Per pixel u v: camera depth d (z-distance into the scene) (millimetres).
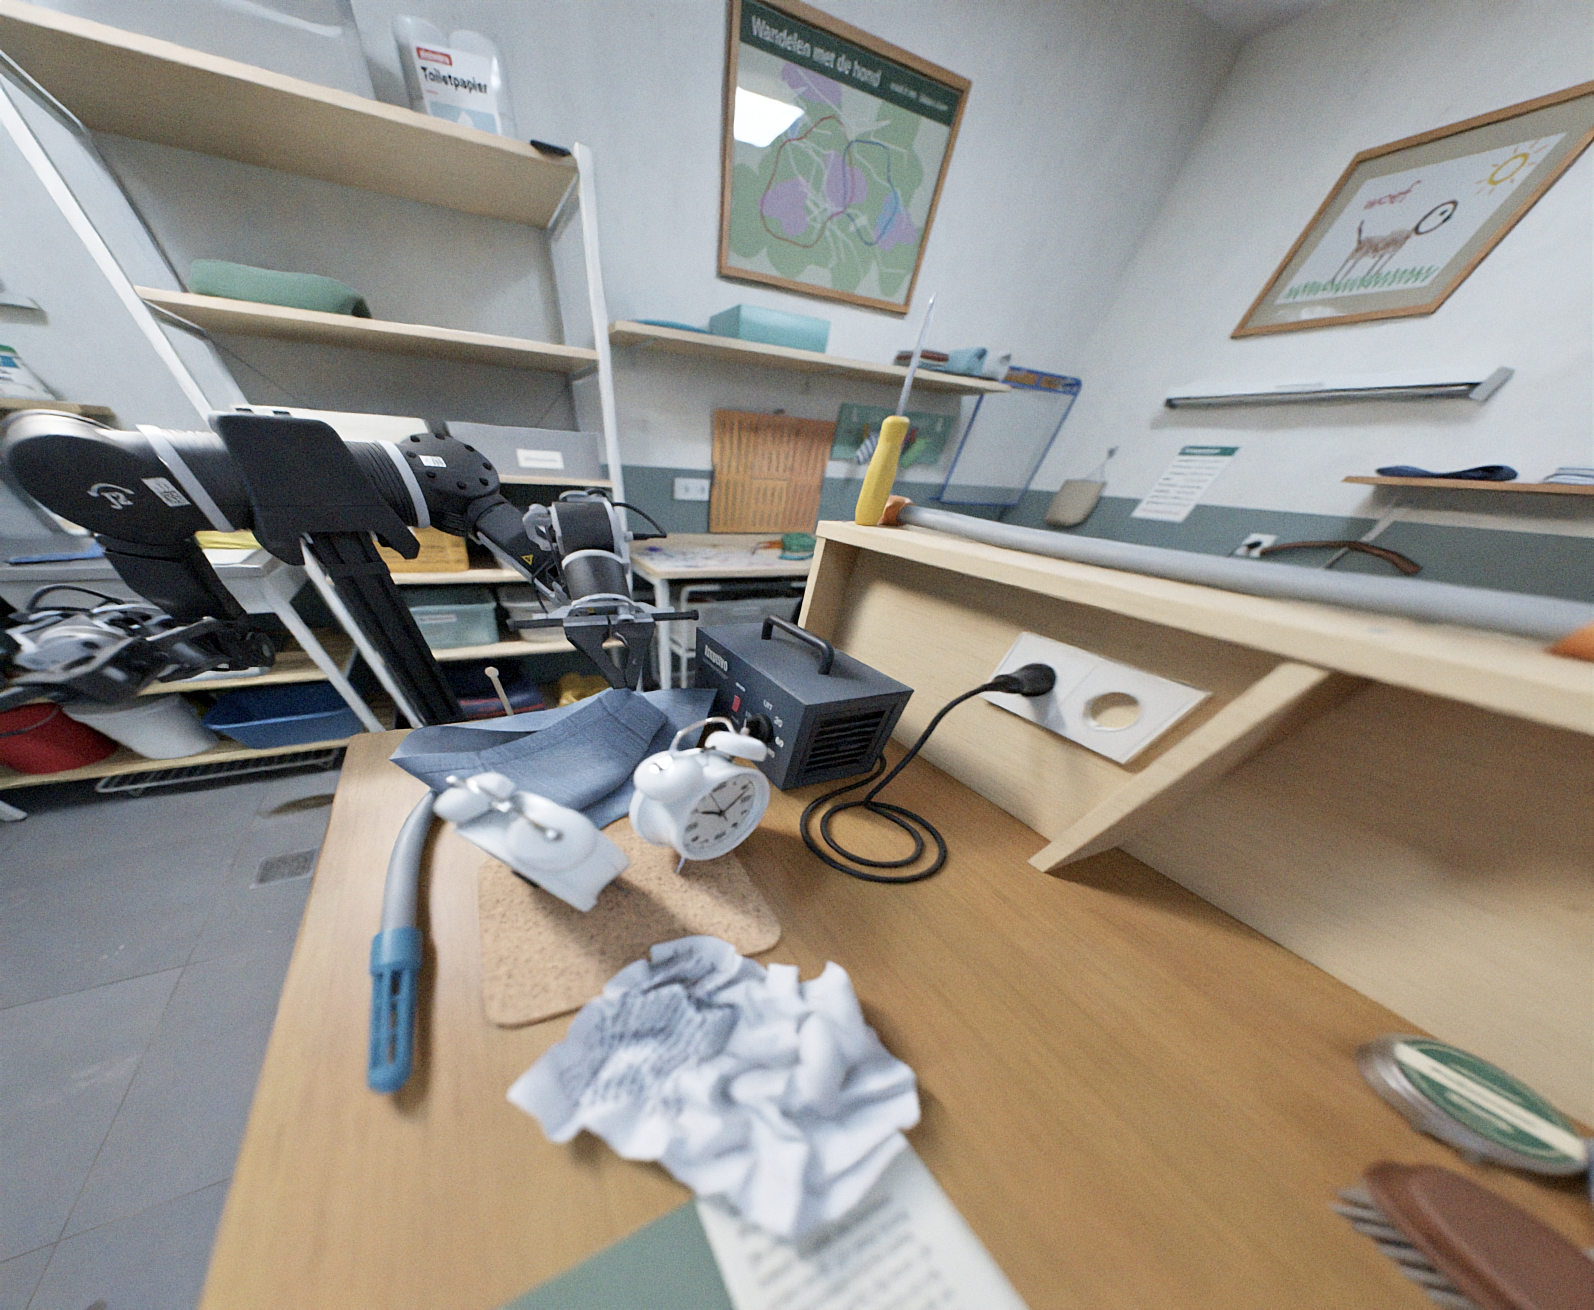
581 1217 205
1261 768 328
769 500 1937
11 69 734
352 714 1617
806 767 454
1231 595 277
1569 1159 229
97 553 1095
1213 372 1647
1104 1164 232
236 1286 183
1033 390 1990
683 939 307
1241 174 1464
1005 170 1416
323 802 1579
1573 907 240
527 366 1319
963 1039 279
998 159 1392
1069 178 1485
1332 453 1483
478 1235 199
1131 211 1612
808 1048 238
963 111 1278
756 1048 247
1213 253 1563
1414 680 200
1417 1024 302
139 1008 996
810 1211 204
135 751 1516
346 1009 273
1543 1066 264
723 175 1223
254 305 910
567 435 1269
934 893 375
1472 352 1239
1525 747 237
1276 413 1555
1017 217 1515
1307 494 1553
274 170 1004
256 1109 231
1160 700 317
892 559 493
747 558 1769
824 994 262
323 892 341
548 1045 263
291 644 1553
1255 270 1500
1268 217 1447
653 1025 273
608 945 314
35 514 1256
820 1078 227
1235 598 269
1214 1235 212
